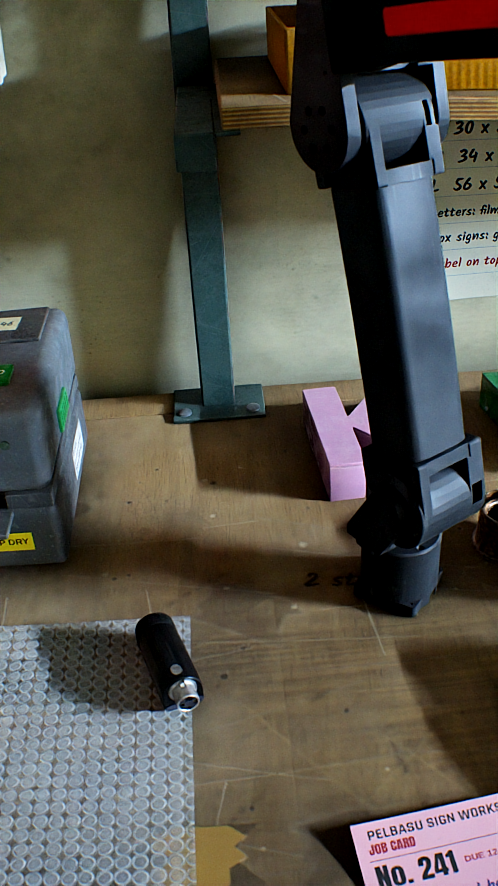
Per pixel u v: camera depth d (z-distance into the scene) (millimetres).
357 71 493
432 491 605
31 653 665
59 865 507
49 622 693
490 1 399
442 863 494
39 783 562
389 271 546
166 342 970
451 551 740
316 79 505
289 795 548
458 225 913
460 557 733
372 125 506
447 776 552
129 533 783
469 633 660
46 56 794
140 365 984
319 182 564
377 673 633
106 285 929
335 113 503
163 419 940
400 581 665
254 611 695
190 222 838
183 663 609
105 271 920
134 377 991
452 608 684
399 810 533
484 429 893
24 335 764
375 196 529
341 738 585
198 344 910
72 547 770
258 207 893
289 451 878
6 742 591
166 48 799
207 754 580
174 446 896
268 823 531
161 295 940
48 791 556
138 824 533
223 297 883
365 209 539
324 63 493
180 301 945
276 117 604
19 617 699
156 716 609
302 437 898
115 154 853
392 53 468
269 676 637
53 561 738
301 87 519
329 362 996
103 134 841
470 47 421
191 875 500
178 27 736
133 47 796
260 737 590
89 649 667
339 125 504
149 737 594
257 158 865
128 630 683
